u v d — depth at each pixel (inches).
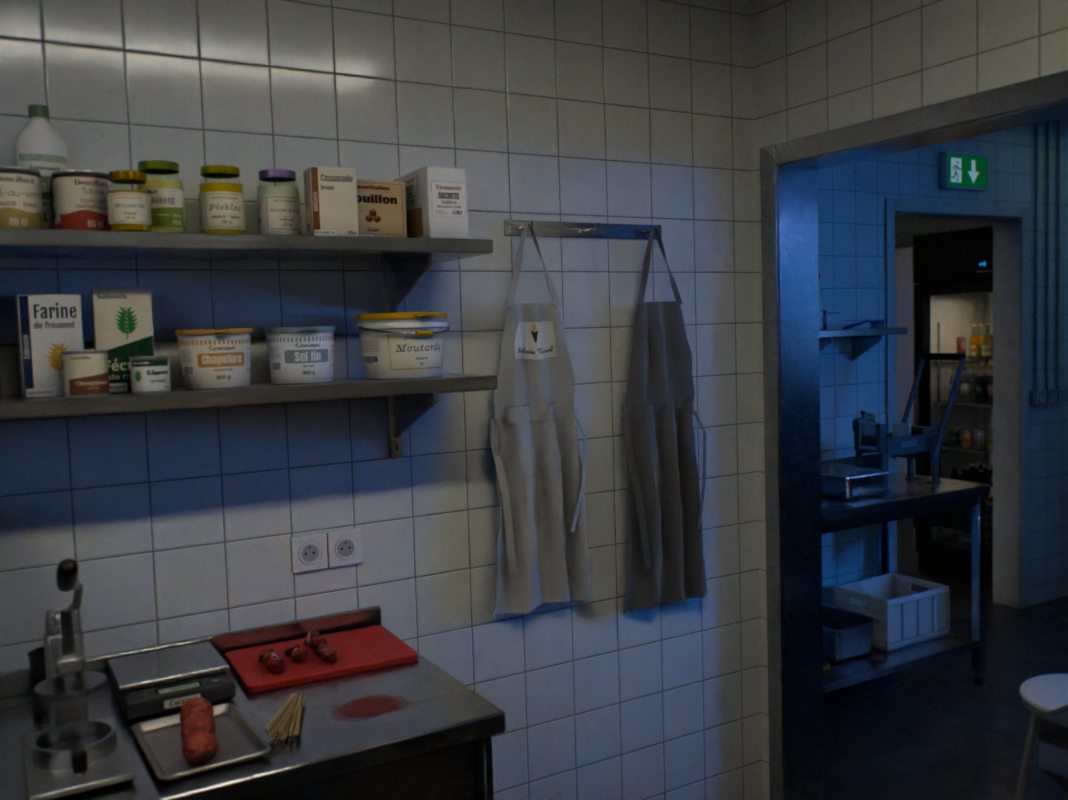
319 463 88.21
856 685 166.92
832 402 176.75
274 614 86.69
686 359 105.93
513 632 99.24
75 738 64.82
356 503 90.15
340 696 73.73
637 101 104.30
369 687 75.43
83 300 77.83
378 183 81.81
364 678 77.45
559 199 99.88
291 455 86.88
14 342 75.49
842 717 153.60
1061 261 210.37
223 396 72.91
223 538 84.16
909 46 93.56
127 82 78.80
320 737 66.28
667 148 106.59
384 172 90.20
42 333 70.09
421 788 70.85
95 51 77.52
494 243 96.30
